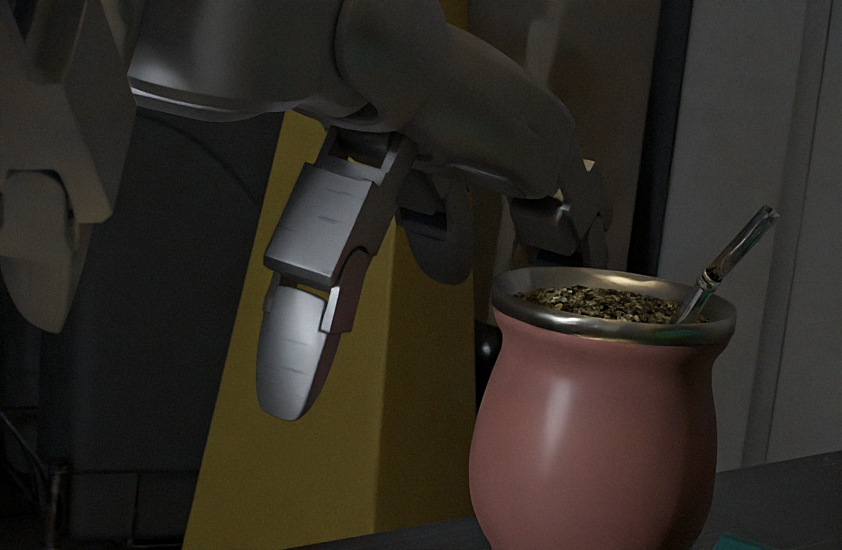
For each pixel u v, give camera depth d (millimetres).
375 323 2199
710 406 677
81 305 2644
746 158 2889
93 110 360
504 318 668
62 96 347
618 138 3070
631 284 718
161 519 2746
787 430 2861
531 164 686
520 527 666
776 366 2866
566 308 673
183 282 2677
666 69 2979
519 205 731
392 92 624
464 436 2362
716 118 2925
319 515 2239
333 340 665
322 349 660
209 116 576
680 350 652
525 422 662
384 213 670
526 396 664
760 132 2868
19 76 343
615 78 3068
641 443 655
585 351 649
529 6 3192
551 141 692
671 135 2980
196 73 558
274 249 662
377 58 608
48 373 2751
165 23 558
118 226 2626
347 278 660
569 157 711
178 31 557
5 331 2970
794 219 2829
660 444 657
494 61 665
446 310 2297
